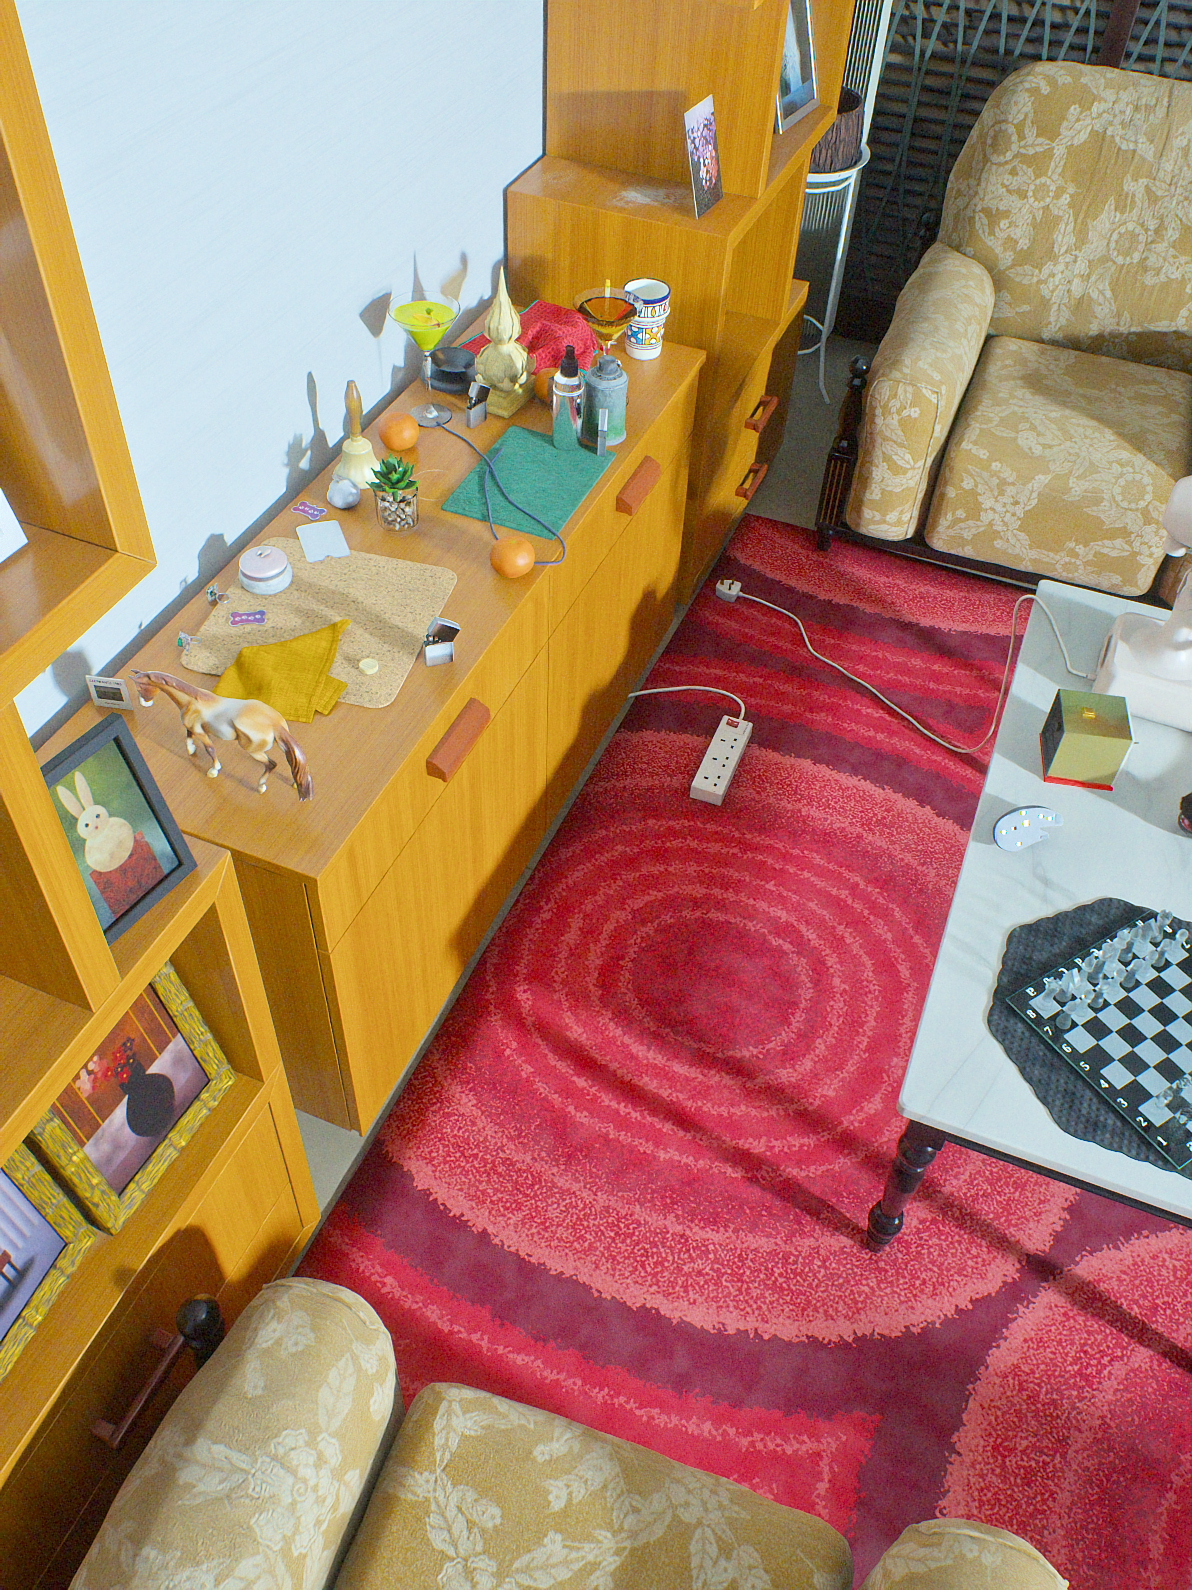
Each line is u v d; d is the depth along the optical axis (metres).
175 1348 1.505
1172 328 3.044
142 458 1.711
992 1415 1.797
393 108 2.011
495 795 2.068
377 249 2.093
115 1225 1.448
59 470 0.984
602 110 2.441
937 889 2.425
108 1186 1.432
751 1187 2.011
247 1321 1.359
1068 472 2.731
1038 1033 1.682
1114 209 2.994
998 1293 1.913
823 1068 2.157
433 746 1.756
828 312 3.398
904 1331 1.870
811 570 3.066
